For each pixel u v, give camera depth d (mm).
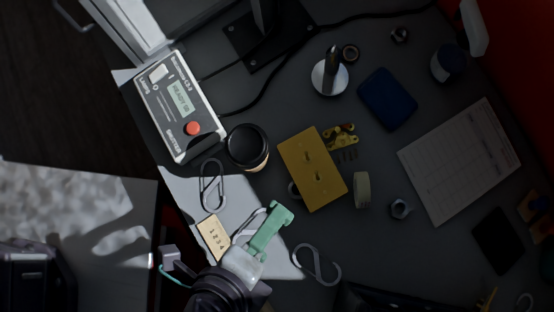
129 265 796
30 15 1745
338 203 688
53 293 751
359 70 725
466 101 701
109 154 1577
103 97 1623
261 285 477
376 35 735
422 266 657
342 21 735
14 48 1719
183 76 699
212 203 703
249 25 748
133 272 793
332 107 717
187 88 695
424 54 722
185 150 676
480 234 648
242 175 708
